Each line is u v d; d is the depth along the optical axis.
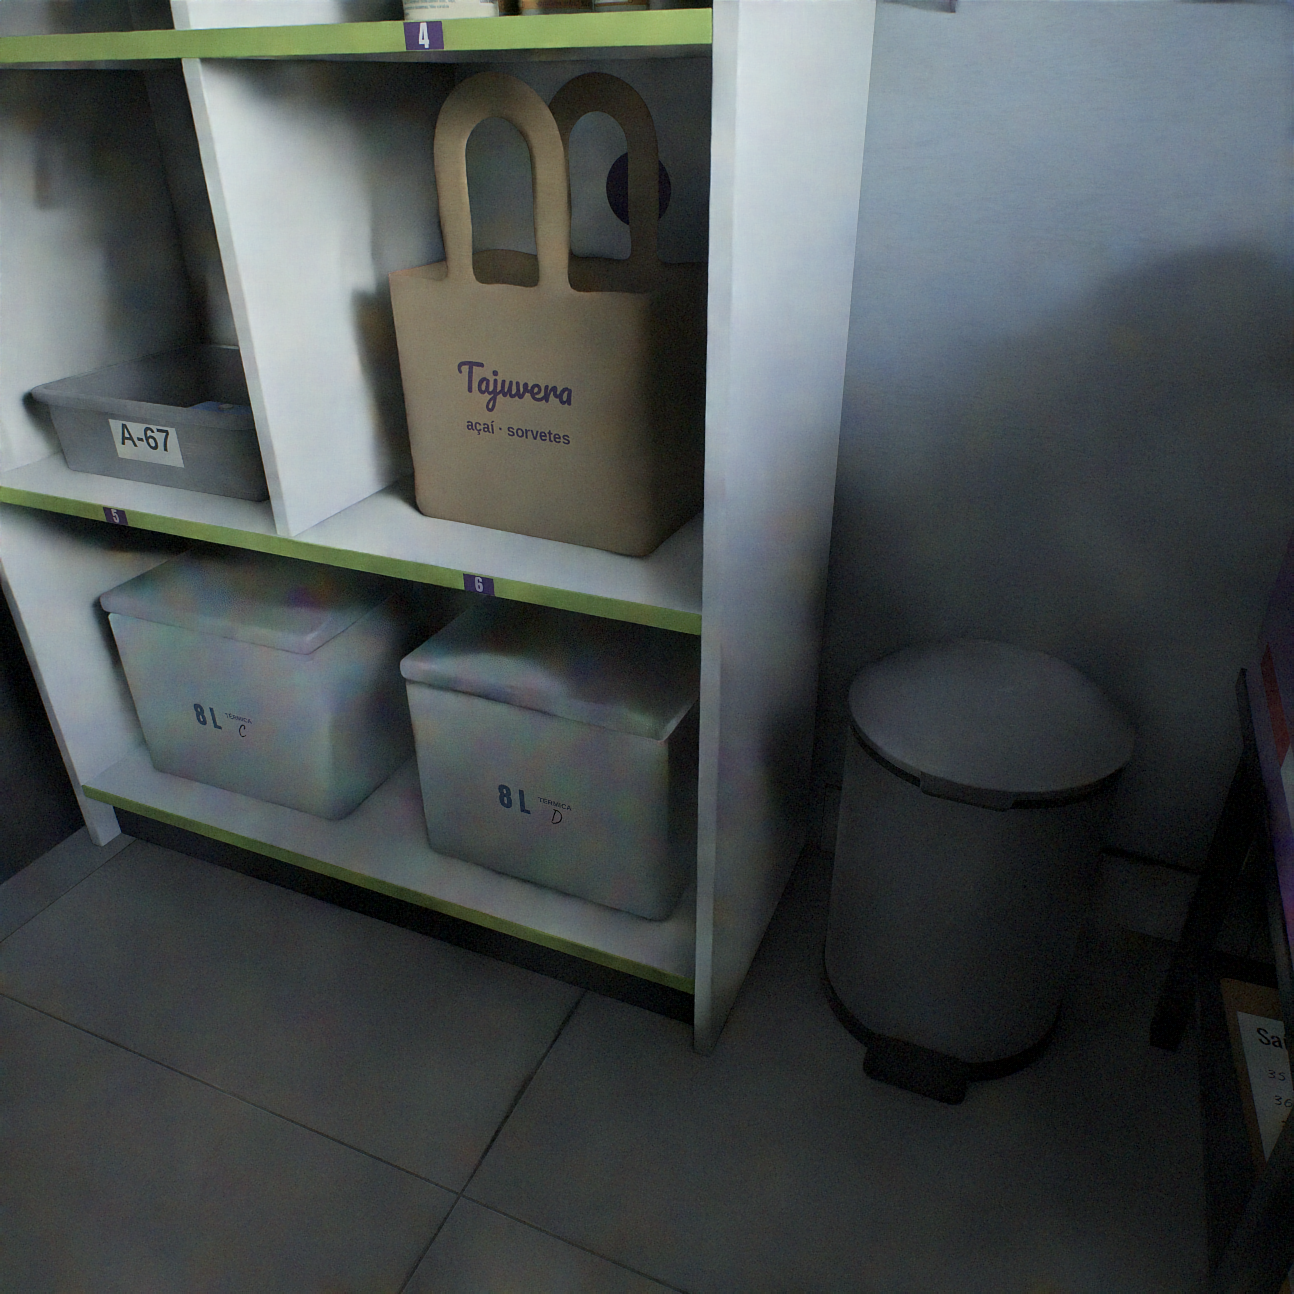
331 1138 0.954
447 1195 0.902
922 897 0.908
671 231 1.011
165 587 1.193
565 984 1.112
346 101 0.894
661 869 1.019
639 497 0.859
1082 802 0.845
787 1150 0.937
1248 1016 0.893
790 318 0.800
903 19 0.863
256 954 1.156
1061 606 1.038
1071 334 0.921
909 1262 0.847
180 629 1.155
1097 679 1.058
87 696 1.258
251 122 0.802
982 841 0.856
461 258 0.833
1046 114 0.853
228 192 0.794
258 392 0.870
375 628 1.192
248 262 0.826
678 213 1.000
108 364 1.199
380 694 1.226
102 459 1.073
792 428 0.868
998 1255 0.851
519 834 1.078
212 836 1.206
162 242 1.236
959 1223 0.875
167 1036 1.057
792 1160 0.928
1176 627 1.002
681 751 0.986
